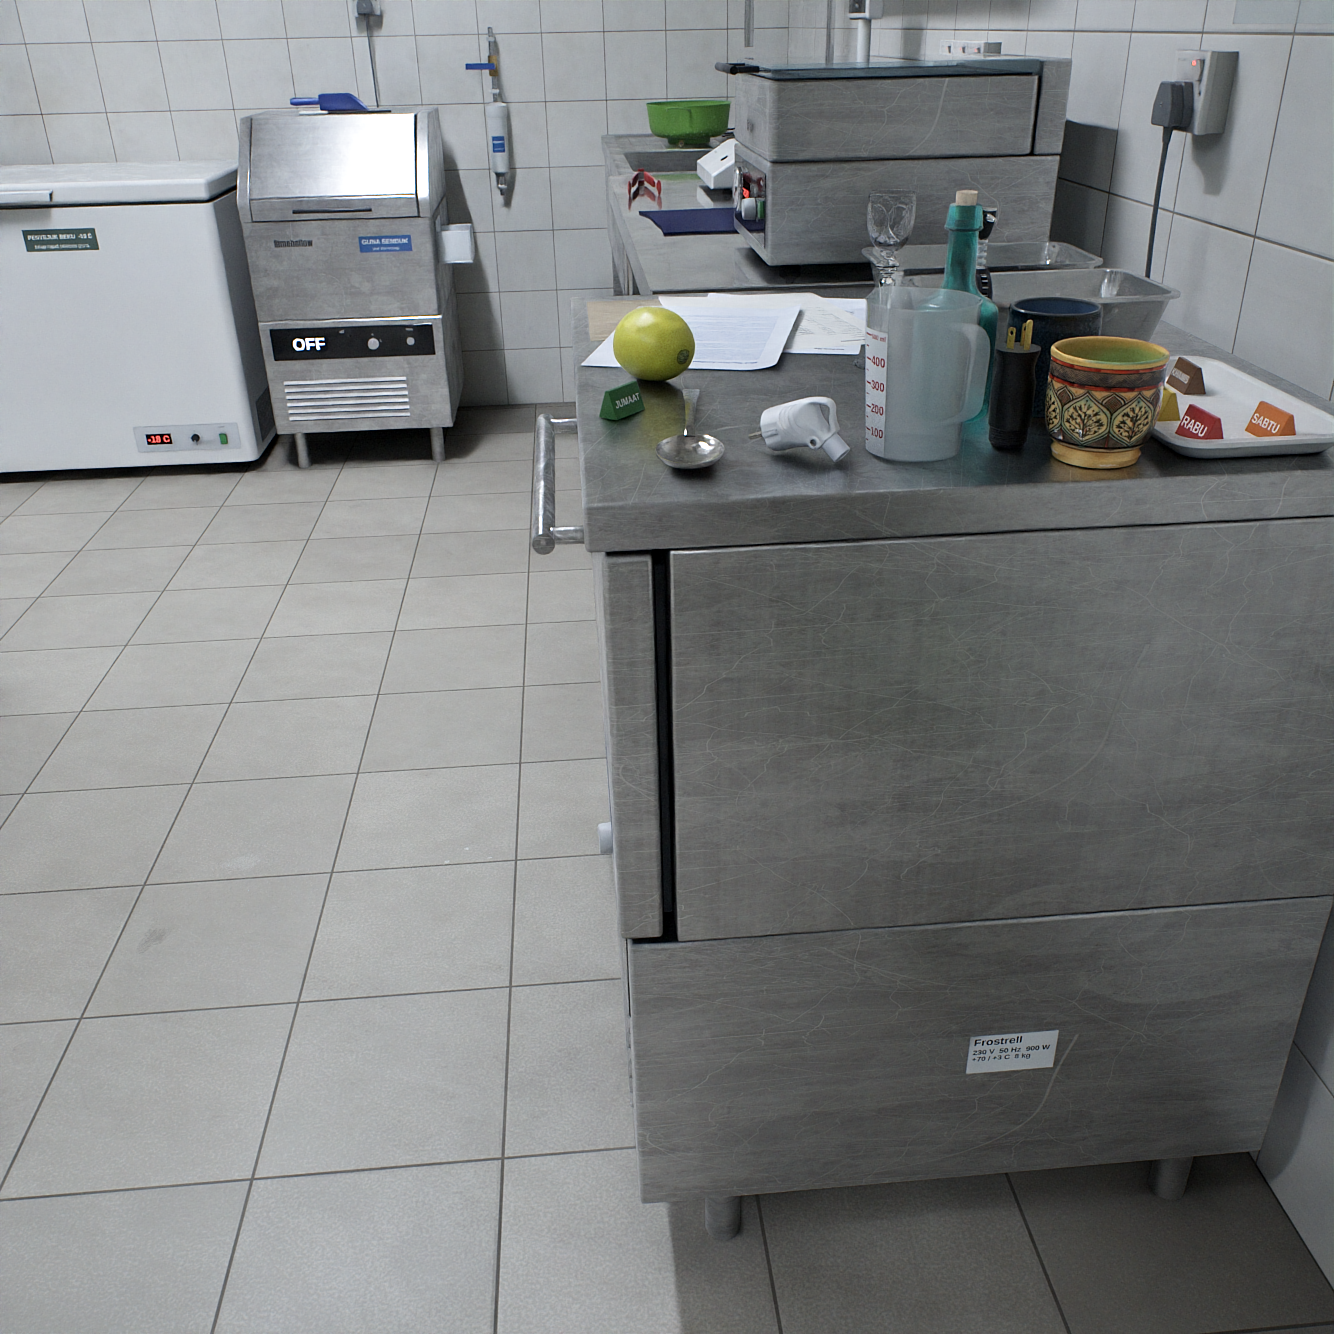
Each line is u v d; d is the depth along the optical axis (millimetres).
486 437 4095
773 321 1455
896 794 1069
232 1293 1334
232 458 3771
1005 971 1176
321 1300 1325
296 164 3480
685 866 1085
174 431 3716
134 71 3853
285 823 2123
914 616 990
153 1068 1626
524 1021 1691
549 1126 1529
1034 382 1001
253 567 3139
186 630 2816
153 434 3714
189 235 3467
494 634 2768
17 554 3248
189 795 2207
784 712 1021
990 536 963
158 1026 1695
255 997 1742
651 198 2528
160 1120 1548
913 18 2583
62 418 3671
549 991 1742
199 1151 1504
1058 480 953
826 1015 1182
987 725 1044
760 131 1711
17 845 2080
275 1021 1699
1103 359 1006
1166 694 1045
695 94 4023
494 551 3205
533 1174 1465
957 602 987
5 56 3804
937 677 1018
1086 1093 1263
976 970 1172
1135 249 1636
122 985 1769
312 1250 1380
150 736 2394
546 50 3926
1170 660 1030
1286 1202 1397
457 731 2390
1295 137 1267
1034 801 1085
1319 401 1131
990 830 1096
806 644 993
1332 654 1041
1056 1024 1214
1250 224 1359
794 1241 1378
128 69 3849
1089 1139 1296
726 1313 1303
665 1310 1307
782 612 978
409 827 2106
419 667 2632
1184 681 1041
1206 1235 1376
